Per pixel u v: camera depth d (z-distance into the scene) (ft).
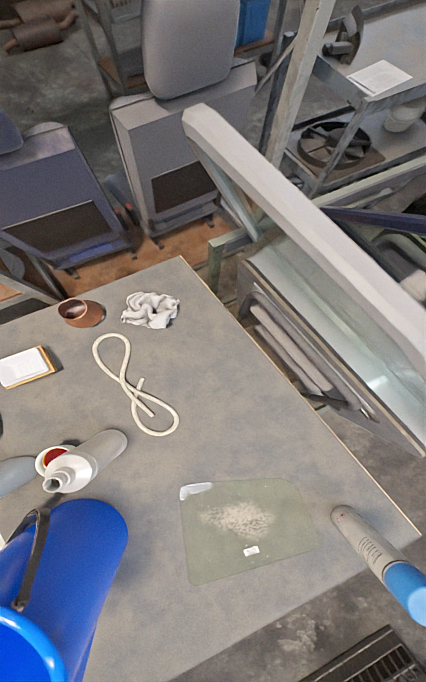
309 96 6.256
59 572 1.095
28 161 2.002
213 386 1.870
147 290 2.044
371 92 2.540
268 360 1.917
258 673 3.681
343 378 2.434
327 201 2.516
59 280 4.669
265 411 1.831
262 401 1.847
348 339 2.259
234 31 1.705
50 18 6.135
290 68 2.092
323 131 3.728
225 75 1.985
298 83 2.150
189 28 1.566
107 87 5.933
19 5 6.239
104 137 5.934
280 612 1.557
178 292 2.041
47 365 1.764
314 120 3.844
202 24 1.576
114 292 2.038
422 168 2.678
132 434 1.791
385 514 1.683
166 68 1.735
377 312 0.797
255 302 3.268
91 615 1.076
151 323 1.809
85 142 5.897
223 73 1.951
